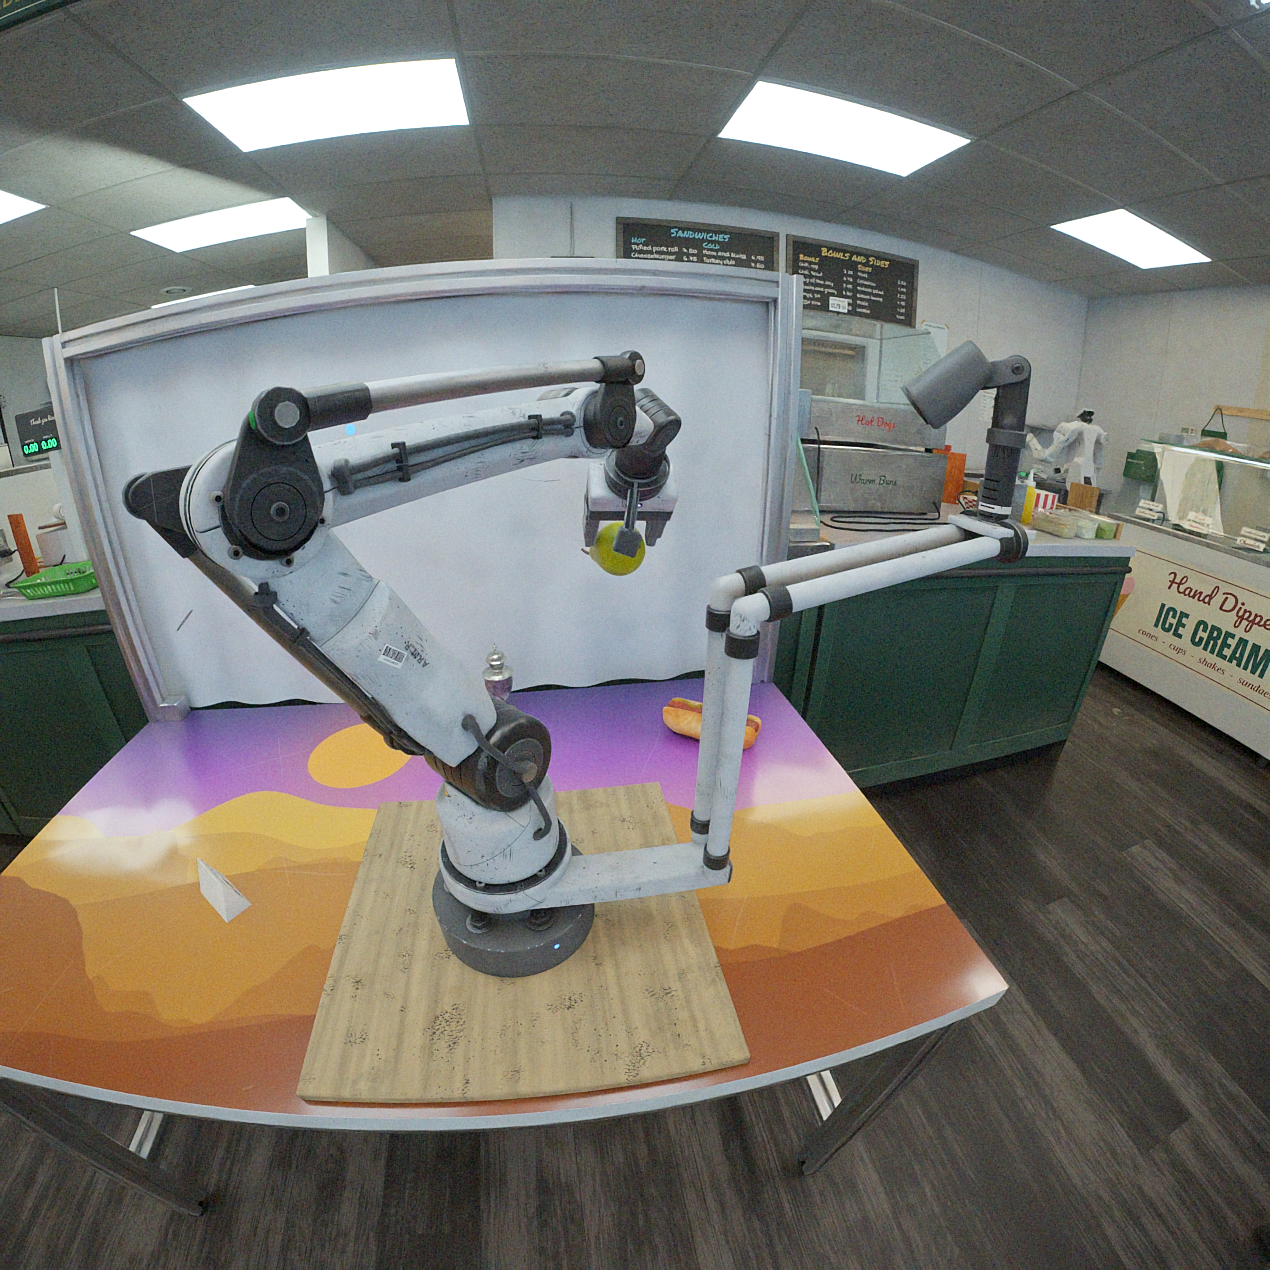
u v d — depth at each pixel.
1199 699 1.773
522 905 0.406
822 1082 0.684
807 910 0.498
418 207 2.857
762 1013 0.396
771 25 1.244
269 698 0.872
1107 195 1.860
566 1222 0.618
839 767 0.719
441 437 0.277
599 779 0.711
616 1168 0.707
